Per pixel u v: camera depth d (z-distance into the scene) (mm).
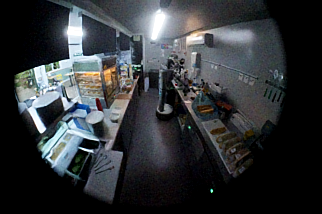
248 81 878
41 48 343
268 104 499
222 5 770
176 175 928
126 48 2808
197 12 1189
